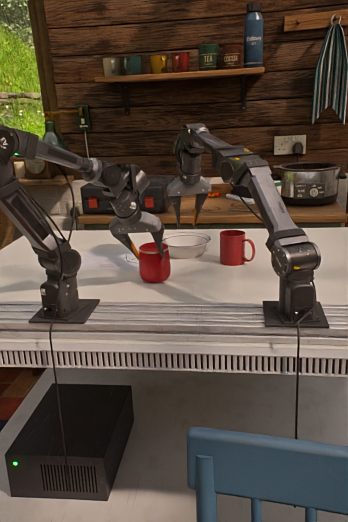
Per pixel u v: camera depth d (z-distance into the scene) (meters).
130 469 1.567
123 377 2.080
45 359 1.055
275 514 1.384
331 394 1.904
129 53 2.322
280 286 1.027
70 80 2.405
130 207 1.173
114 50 2.328
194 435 0.644
